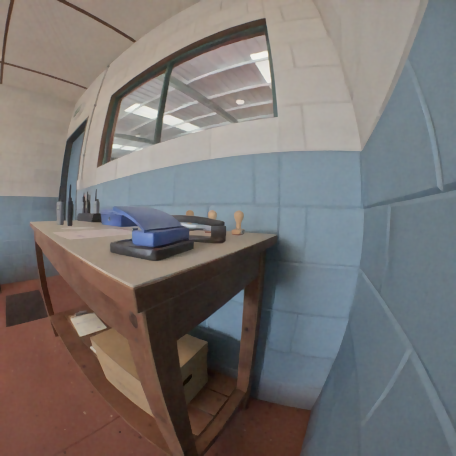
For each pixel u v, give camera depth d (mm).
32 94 1263
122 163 1107
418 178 167
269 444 406
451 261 92
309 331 604
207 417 458
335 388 381
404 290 191
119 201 1121
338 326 551
